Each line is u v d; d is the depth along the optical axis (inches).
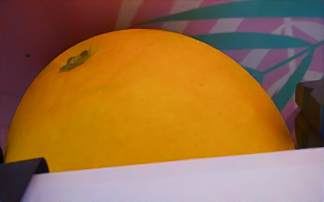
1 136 6.08
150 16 5.23
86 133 3.38
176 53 3.82
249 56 5.78
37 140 3.58
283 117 6.56
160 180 2.04
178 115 3.41
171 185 1.99
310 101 3.74
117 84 3.51
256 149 3.63
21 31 5.14
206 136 3.42
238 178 1.99
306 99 3.91
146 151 3.29
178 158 3.31
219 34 5.51
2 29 5.09
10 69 5.44
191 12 5.26
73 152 3.38
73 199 1.97
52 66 4.13
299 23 5.56
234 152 3.50
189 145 3.35
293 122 6.65
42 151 3.52
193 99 3.51
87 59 3.93
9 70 5.44
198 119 3.45
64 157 3.40
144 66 3.62
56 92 3.67
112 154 3.30
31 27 5.12
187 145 3.35
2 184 2.02
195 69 3.72
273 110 4.15
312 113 3.72
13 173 2.16
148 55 3.72
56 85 3.72
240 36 5.57
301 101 4.00
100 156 3.31
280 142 3.95
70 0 4.97
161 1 5.12
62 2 4.98
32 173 2.12
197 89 3.58
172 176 2.06
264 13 5.41
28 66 5.44
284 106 6.42
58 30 5.19
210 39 5.54
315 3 5.41
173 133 3.35
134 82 3.51
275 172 2.00
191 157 3.34
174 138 3.34
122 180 2.07
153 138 3.32
